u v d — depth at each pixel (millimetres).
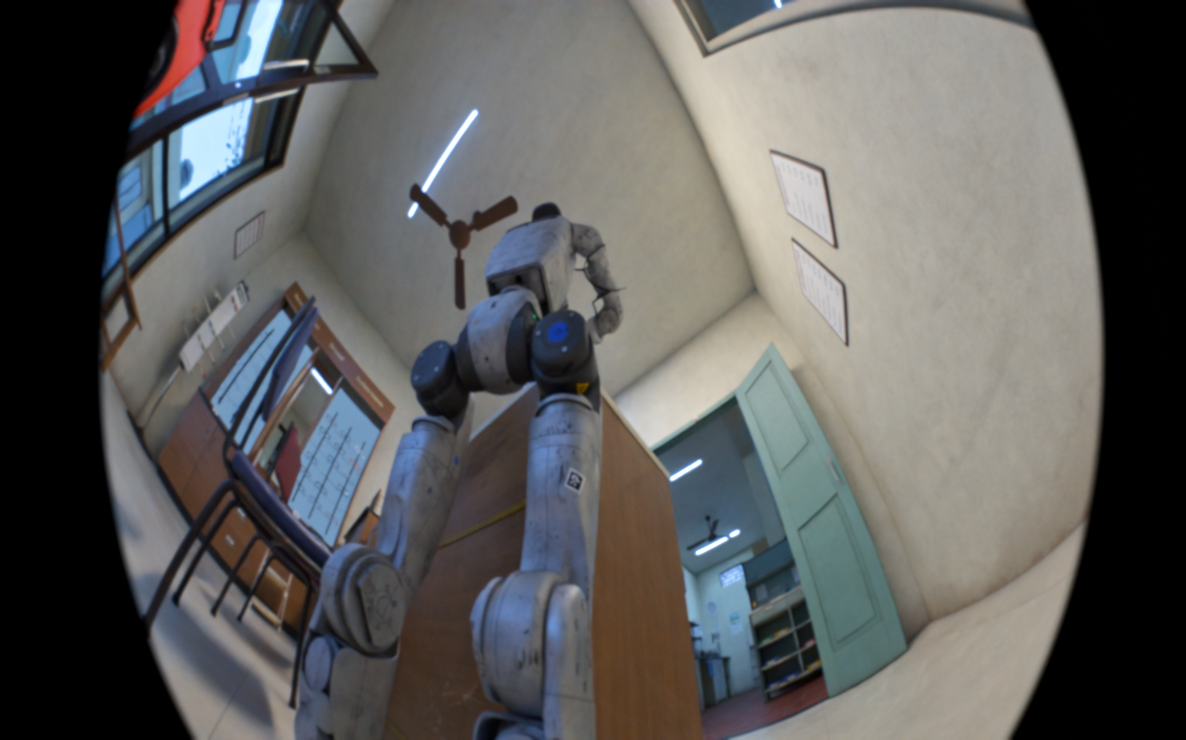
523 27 1746
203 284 697
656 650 459
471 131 2155
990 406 250
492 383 424
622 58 1927
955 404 422
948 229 319
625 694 337
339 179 2114
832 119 633
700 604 6483
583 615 190
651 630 479
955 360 400
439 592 500
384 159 2135
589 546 262
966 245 266
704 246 2766
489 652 146
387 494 297
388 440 2756
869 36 300
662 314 3142
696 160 2356
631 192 2514
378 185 2251
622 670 362
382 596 197
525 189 2465
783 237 1589
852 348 1176
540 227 670
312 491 1668
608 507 555
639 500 690
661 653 466
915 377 651
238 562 313
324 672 108
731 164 1870
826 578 1143
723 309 3118
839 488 1283
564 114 2157
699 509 5216
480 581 442
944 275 383
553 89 2044
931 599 547
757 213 1861
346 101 1724
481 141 2212
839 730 379
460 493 691
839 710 535
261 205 1240
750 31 802
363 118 1872
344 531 1860
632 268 2882
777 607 2286
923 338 556
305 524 1475
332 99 1509
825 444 1477
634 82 2031
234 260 1095
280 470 650
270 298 1693
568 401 360
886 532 1033
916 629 584
